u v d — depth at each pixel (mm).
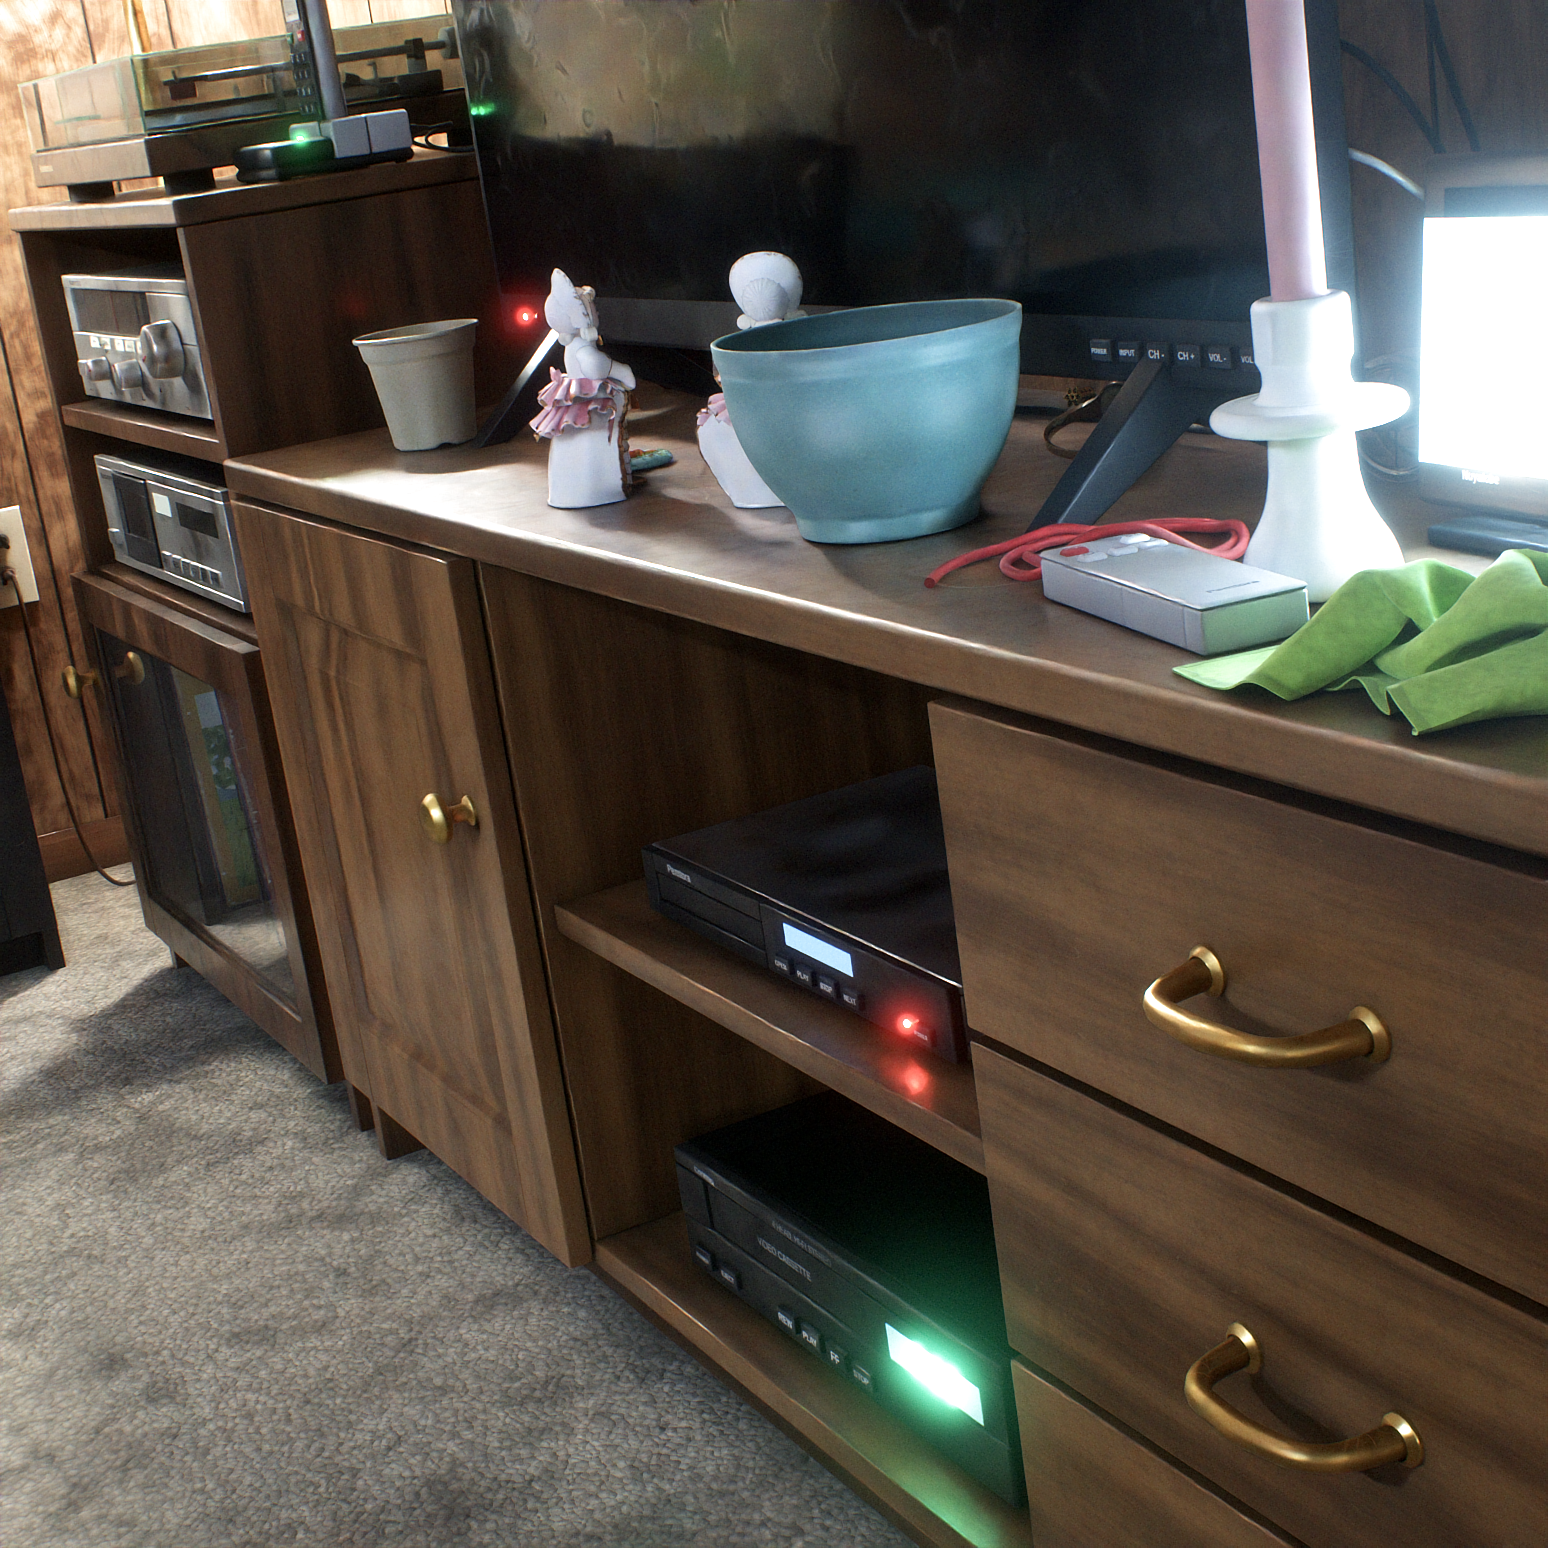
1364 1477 956
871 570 1238
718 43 1567
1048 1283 1136
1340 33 1470
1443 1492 915
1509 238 1064
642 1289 1668
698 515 1454
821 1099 1670
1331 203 1138
